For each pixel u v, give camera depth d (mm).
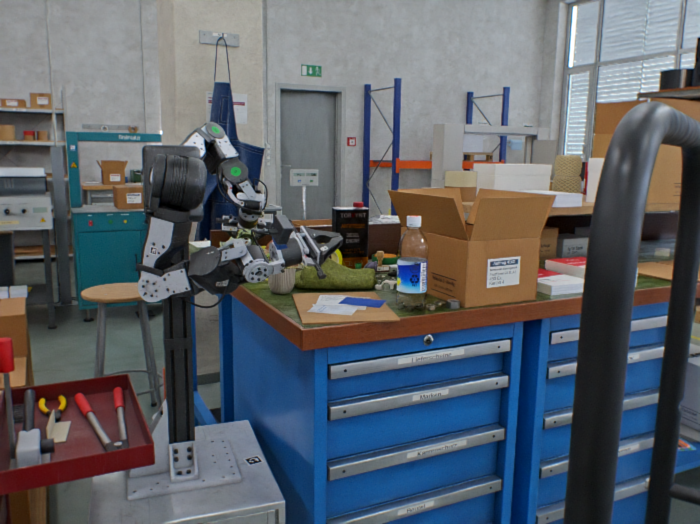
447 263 1530
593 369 374
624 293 363
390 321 1344
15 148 6977
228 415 2066
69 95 7129
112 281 4473
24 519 1782
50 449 1181
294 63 8242
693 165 720
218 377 3329
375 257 2040
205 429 1704
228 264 1189
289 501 1539
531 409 1660
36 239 7224
